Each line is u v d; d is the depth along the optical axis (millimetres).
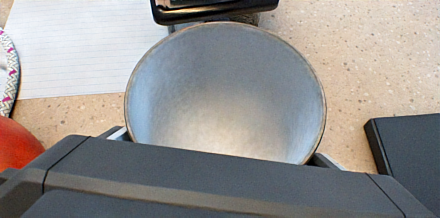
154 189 64
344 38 285
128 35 278
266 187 70
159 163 75
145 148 82
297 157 150
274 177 76
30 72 255
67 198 59
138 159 75
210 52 183
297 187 73
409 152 215
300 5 305
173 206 62
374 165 223
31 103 241
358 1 311
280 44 164
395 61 273
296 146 169
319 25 292
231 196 65
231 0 205
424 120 228
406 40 287
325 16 298
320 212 65
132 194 63
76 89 248
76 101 243
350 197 71
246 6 207
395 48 281
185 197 63
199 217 60
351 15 300
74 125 232
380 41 285
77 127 232
